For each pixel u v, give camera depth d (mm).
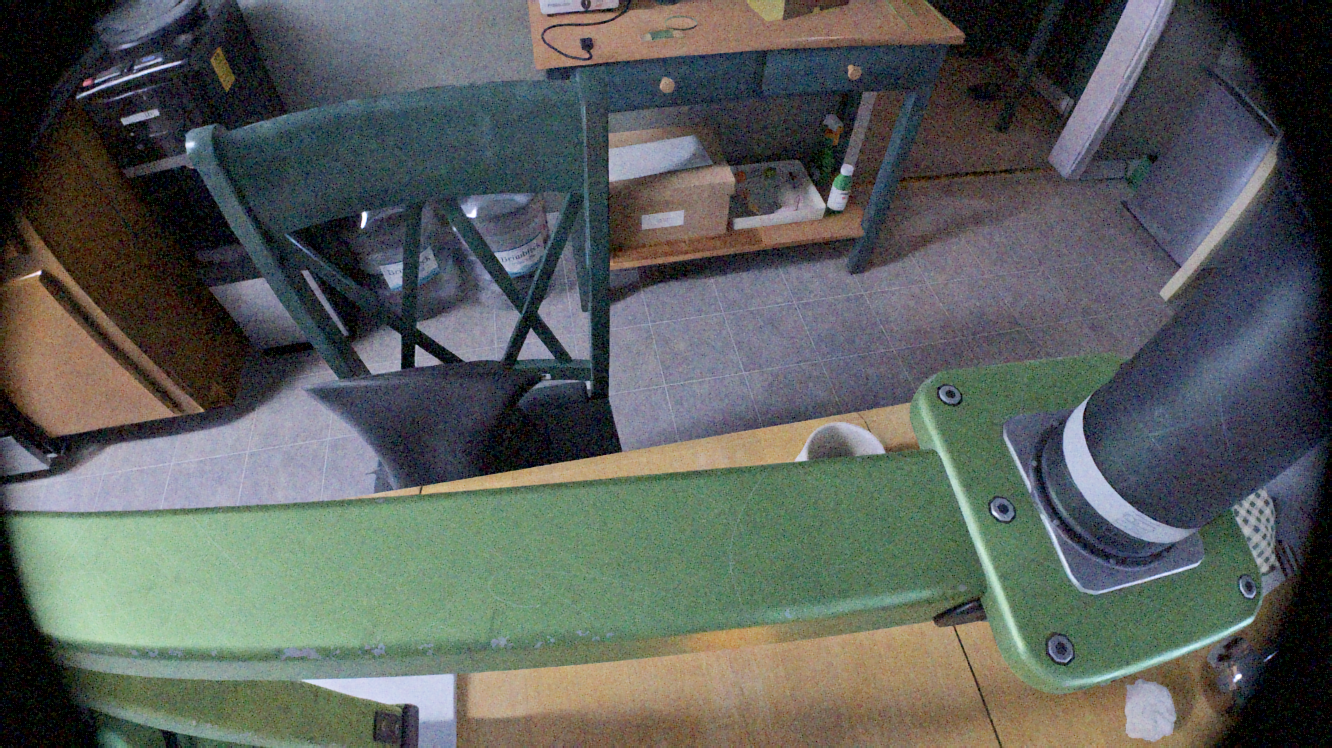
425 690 489
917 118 1410
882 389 1606
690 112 1701
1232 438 66
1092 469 89
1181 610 90
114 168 1147
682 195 1557
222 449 1473
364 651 89
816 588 96
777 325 1736
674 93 1236
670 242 1666
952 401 114
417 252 792
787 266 1879
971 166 2222
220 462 1451
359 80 1423
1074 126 2097
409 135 676
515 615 93
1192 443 72
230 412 1540
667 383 1611
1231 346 63
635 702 497
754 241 1674
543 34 1158
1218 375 66
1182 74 1847
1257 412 62
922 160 2233
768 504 104
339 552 97
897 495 105
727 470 107
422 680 494
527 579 96
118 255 1152
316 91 1417
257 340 1572
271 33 1272
